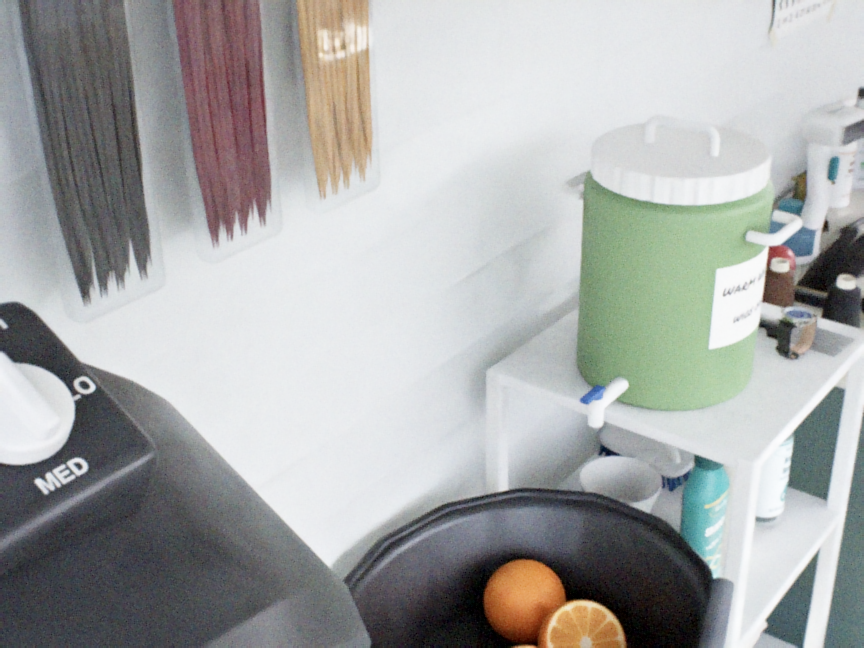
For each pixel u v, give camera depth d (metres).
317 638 0.404
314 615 0.410
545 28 1.469
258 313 1.193
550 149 1.545
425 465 1.520
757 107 2.085
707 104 1.905
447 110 1.343
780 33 2.053
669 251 1.310
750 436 1.357
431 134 1.345
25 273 0.950
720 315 1.350
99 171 0.910
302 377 1.277
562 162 1.593
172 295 1.088
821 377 1.472
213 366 1.157
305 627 0.400
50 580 0.346
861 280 1.944
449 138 1.372
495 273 1.532
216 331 1.152
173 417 0.464
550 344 1.561
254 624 0.377
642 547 1.443
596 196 1.349
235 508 0.428
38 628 0.334
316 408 1.303
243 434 1.221
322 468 1.345
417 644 1.431
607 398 1.372
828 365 1.498
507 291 1.562
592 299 1.405
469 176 1.416
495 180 1.460
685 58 1.796
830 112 1.876
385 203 1.302
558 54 1.502
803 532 1.651
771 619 1.953
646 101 1.724
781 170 2.247
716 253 1.312
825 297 1.848
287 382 1.260
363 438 1.394
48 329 0.386
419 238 1.378
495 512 1.491
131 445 0.367
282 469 1.277
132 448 0.367
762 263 1.370
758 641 1.861
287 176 1.162
